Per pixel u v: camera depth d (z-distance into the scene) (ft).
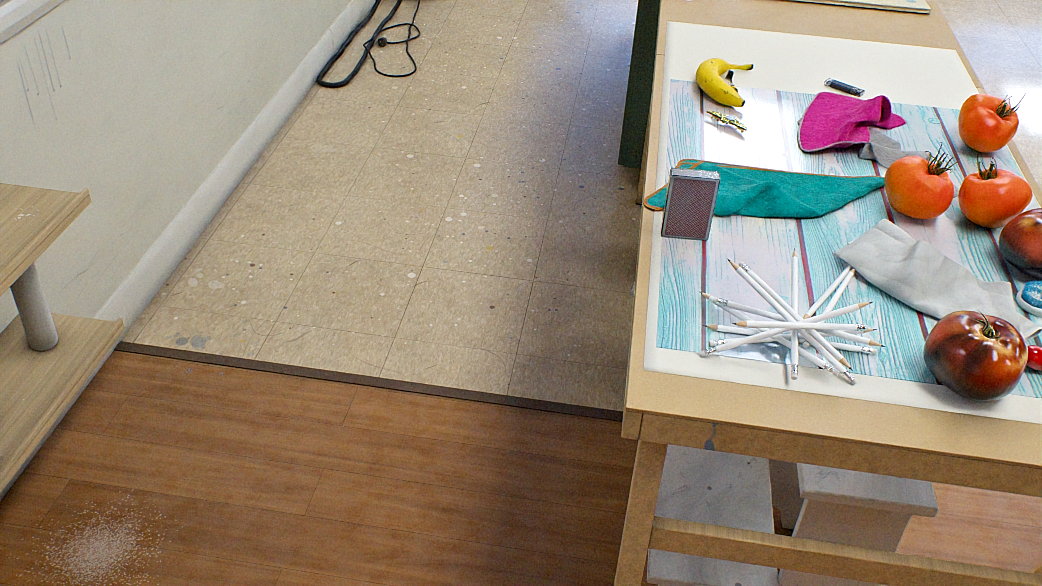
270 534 6.141
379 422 6.977
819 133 4.773
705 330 3.520
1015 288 3.818
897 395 3.287
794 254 3.633
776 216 4.144
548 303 8.190
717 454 5.755
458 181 9.733
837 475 4.564
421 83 11.512
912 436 3.134
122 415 6.920
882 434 3.135
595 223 9.222
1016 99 11.892
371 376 7.354
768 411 3.198
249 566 5.940
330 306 8.027
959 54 5.718
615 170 10.051
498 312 8.061
